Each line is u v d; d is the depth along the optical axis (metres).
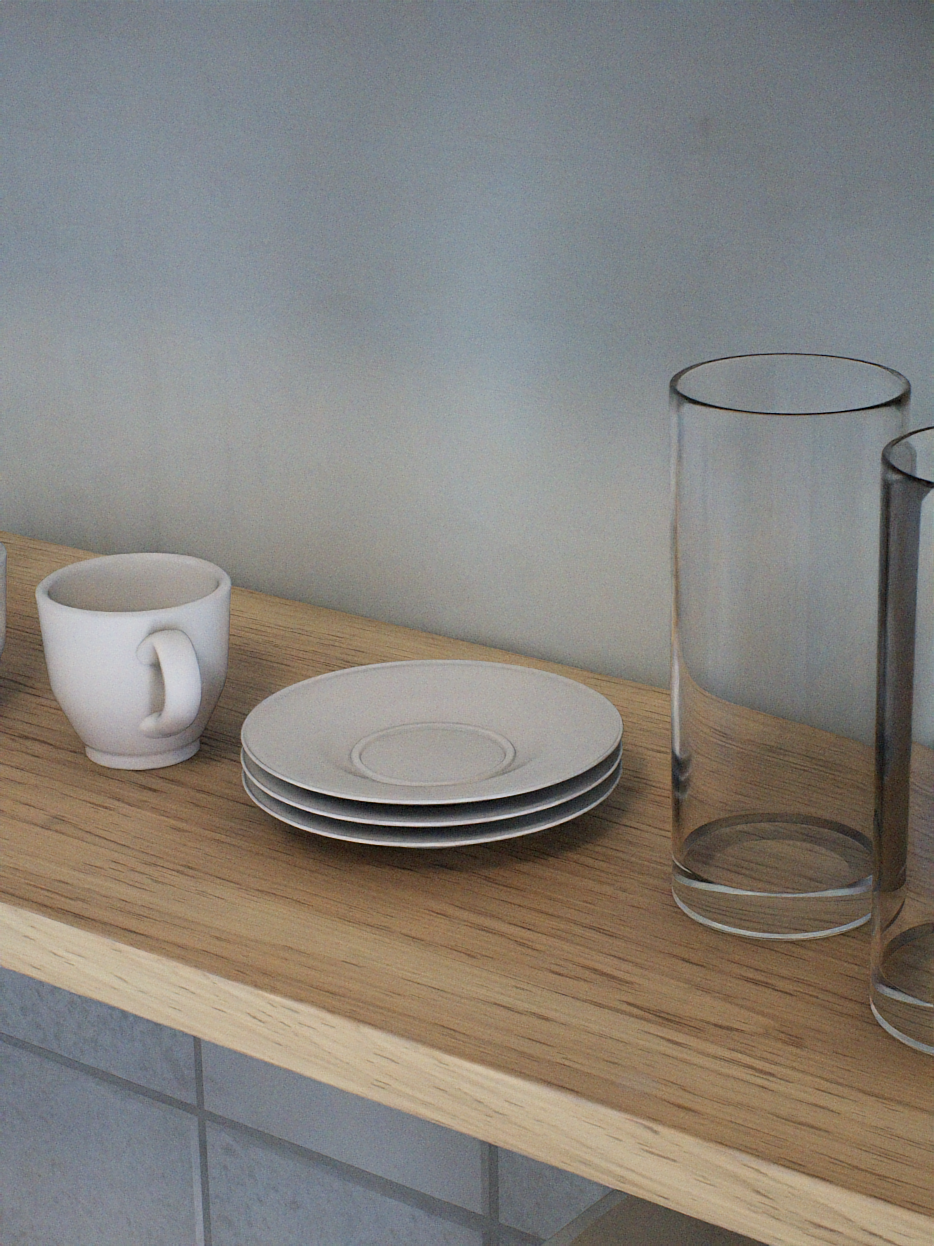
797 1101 0.687
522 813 0.798
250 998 0.750
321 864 0.822
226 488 1.065
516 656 0.983
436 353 0.986
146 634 0.863
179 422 1.070
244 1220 1.164
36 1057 1.219
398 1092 0.726
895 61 0.848
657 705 0.937
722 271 0.905
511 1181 1.065
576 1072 0.702
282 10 0.983
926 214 0.856
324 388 1.021
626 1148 0.684
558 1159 0.699
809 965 0.756
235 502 1.064
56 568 1.082
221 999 0.757
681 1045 0.715
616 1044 0.716
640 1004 0.736
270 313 1.027
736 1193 0.667
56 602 0.871
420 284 0.981
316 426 1.029
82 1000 1.187
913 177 0.855
